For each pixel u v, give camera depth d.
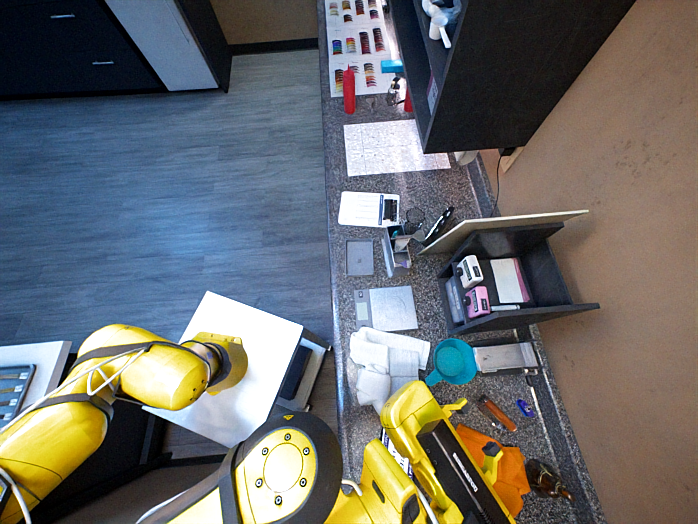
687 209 0.425
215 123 2.504
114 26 2.128
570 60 0.558
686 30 0.412
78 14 2.055
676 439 0.470
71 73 2.418
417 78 0.863
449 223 1.001
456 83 0.579
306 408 1.482
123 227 2.112
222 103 2.601
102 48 2.256
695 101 0.408
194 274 1.944
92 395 0.427
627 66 0.495
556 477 0.642
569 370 0.679
